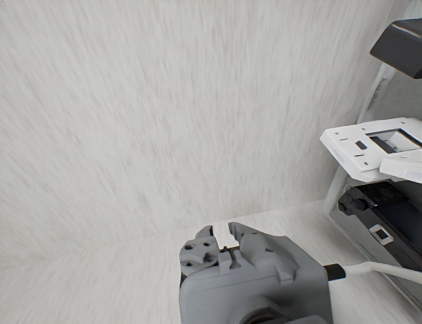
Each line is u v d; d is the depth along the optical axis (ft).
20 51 0.759
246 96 1.048
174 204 1.405
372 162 0.596
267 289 0.228
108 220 1.355
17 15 0.703
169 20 0.791
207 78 0.950
